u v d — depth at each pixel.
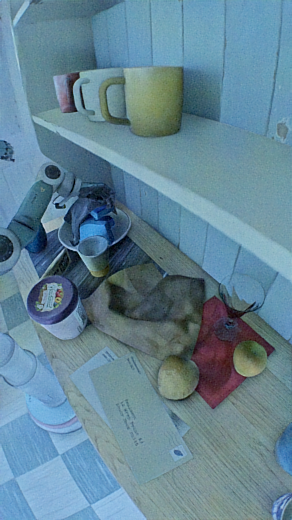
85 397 0.422
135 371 0.459
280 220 0.170
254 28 0.230
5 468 0.880
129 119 0.304
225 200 0.189
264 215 0.174
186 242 0.656
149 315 0.544
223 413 0.396
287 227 0.164
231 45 0.273
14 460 0.920
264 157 0.258
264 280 0.474
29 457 0.944
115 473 0.326
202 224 0.562
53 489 0.839
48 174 0.464
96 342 0.510
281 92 0.263
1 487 0.799
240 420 0.383
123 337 0.503
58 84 0.447
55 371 0.461
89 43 0.519
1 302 1.664
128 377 0.450
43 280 0.486
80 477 0.898
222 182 0.211
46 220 2.037
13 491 0.797
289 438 0.281
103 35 0.474
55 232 0.786
